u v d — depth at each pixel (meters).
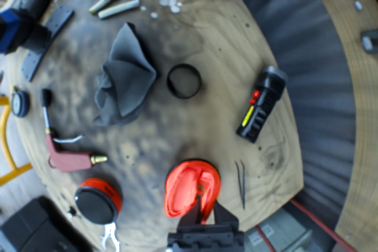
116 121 0.185
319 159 0.356
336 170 0.276
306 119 0.366
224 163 0.271
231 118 0.257
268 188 0.302
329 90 0.236
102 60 0.207
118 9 0.182
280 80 0.199
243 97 0.253
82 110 0.217
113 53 0.162
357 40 0.063
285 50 0.318
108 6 0.185
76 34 0.186
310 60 0.245
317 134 0.341
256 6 0.295
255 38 0.235
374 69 0.055
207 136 0.256
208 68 0.236
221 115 0.253
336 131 0.248
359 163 0.123
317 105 0.290
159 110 0.237
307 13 0.175
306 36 0.220
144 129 0.239
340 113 0.220
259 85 0.219
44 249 0.530
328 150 0.297
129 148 0.241
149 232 0.280
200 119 0.249
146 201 0.264
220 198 0.285
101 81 0.208
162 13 0.206
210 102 0.247
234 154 0.270
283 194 0.317
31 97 0.188
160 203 0.268
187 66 0.218
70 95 0.207
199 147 0.258
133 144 0.241
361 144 0.115
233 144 0.266
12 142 0.868
